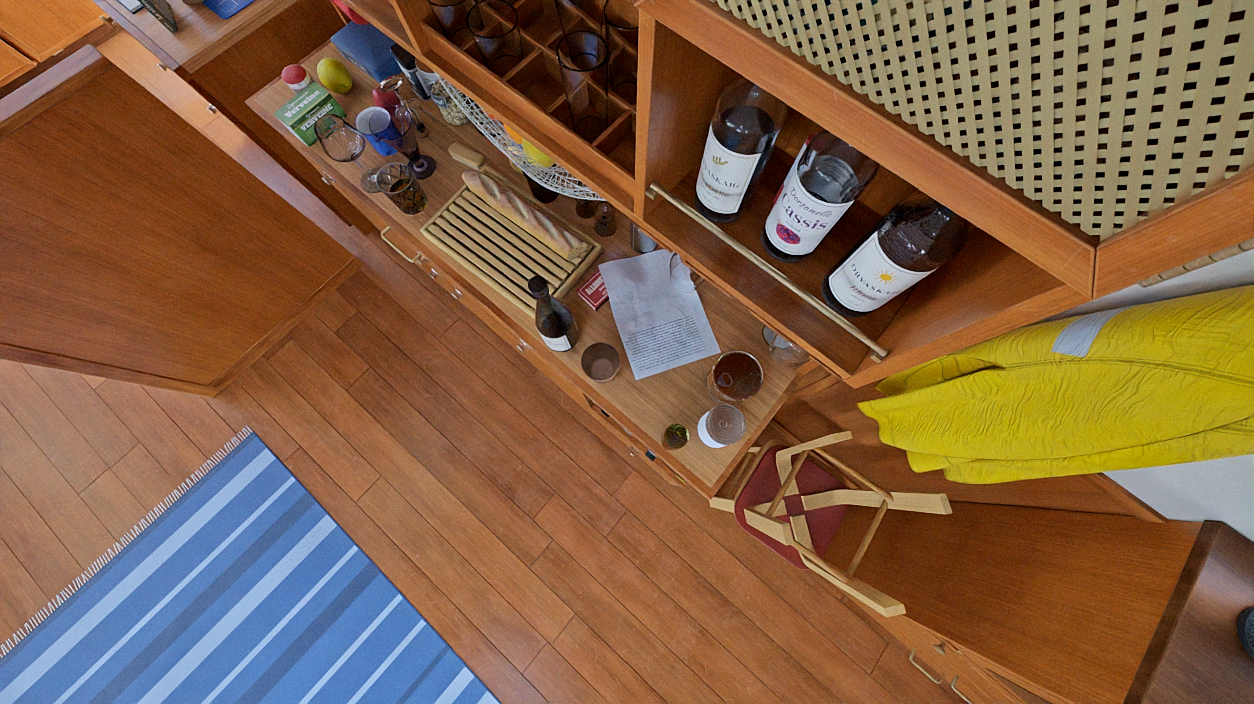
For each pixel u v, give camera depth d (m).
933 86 0.254
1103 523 0.864
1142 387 0.526
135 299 1.407
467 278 1.077
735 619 1.664
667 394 1.005
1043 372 0.612
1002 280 0.394
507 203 1.041
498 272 1.071
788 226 0.558
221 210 1.437
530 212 1.033
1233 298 0.439
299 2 1.334
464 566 1.702
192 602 1.653
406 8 0.664
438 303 1.995
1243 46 0.173
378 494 1.769
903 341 0.509
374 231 2.089
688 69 0.463
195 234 1.422
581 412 1.869
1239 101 0.184
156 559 1.691
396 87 1.050
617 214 1.131
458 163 1.166
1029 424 0.668
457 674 1.601
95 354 1.418
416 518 1.747
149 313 1.465
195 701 1.569
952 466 0.963
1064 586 0.844
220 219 1.452
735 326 1.052
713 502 1.706
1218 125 0.193
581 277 1.082
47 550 1.699
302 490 1.766
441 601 1.668
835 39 0.271
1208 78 0.184
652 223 0.650
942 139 0.272
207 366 1.756
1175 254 0.232
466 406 1.869
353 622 1.642
